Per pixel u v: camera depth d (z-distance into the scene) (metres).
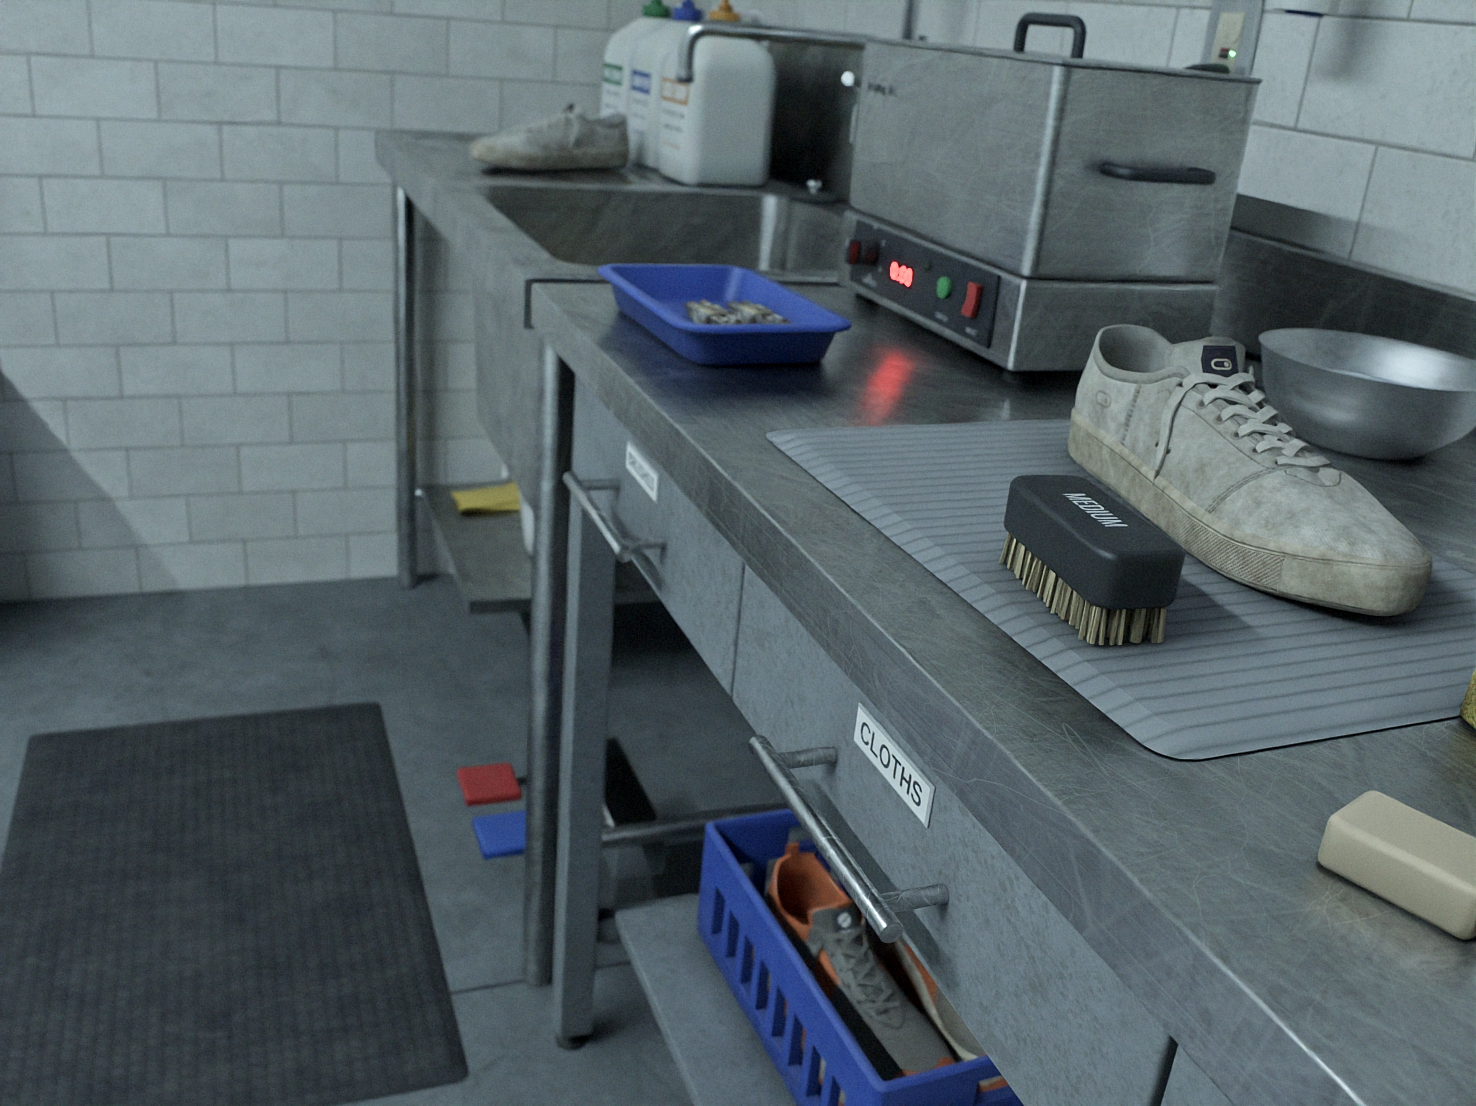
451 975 1.653
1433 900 0.422
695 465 0.831
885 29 1.906
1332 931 0.419
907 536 0.703
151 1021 1.525
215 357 2.449
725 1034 1.322
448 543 2.357
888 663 0.598
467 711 2.259
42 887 1.727
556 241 1.914
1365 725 0.548
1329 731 0.541
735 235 2.007
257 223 2.383
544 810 1.543
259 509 2.589
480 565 2.280
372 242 2.467
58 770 1.979
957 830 0.608
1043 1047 0.550
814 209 1.891
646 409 0.922
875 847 0.690
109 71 2.206
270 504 2.593
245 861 1.818
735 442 0.839
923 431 0.879
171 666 2.314
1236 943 0.409
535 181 1.907
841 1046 1.128
